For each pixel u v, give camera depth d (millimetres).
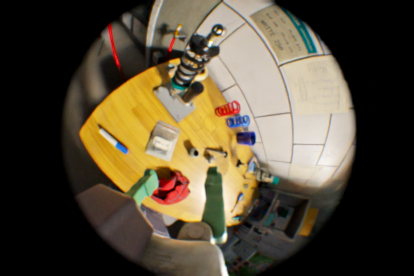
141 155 214
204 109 351
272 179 525
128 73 662
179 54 362
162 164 253
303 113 195
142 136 218
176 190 236
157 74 232
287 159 399
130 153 192
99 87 402
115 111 159
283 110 264
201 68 128
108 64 387
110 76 484
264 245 953
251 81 282
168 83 253
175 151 281
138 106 207
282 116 284
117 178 153
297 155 321
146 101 221
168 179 260
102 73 368
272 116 324
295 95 185
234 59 249
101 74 360
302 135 246
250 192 629
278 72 181
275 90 238
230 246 2451
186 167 302
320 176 200
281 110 272
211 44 77
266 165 605
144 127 222
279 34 72
